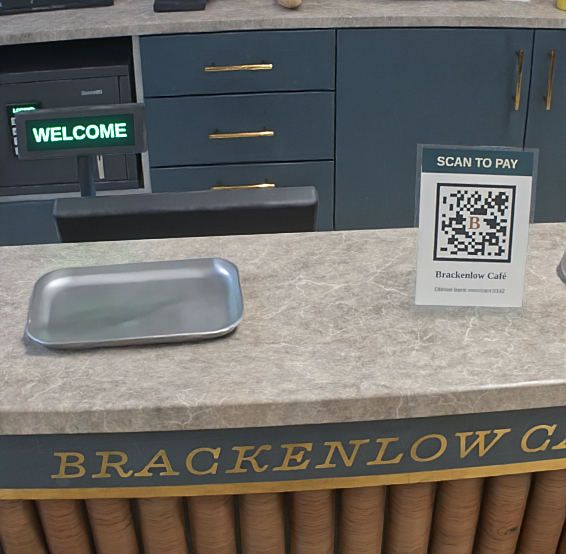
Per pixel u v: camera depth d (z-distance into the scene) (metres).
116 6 2.447
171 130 2.456
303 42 2.352
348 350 0.828
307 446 0.807
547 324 0.856
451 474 0.842
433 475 0.841
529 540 0.919
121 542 0.870
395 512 0.880
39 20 2.366
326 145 2.508
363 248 0.978
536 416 0.810
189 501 0.858
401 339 0.840
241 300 0.869
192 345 0.837
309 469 0.823
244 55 2.361
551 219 2.674
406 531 0.885
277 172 2.541
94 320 0.866
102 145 1.049
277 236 1.001
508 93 2.459
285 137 2.488
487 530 0.905
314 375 0.798
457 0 2.464
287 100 2.433
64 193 2.571
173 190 2.548
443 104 2.466
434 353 0.822
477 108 2.477
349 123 2.479
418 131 2.503
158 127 2.448
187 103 2.419
